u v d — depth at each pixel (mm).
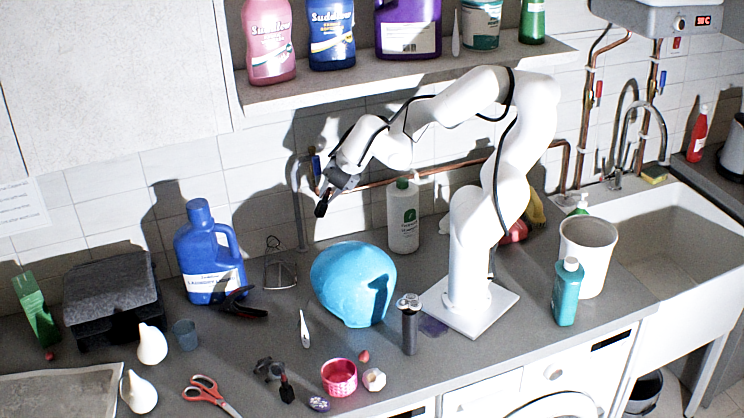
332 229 1786
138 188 1520
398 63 1425
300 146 1616
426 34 1399
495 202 1215
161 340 1360
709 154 2107
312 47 1371
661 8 1434
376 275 1380
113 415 1246
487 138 1806
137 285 1410
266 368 1368
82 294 1386
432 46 1417
